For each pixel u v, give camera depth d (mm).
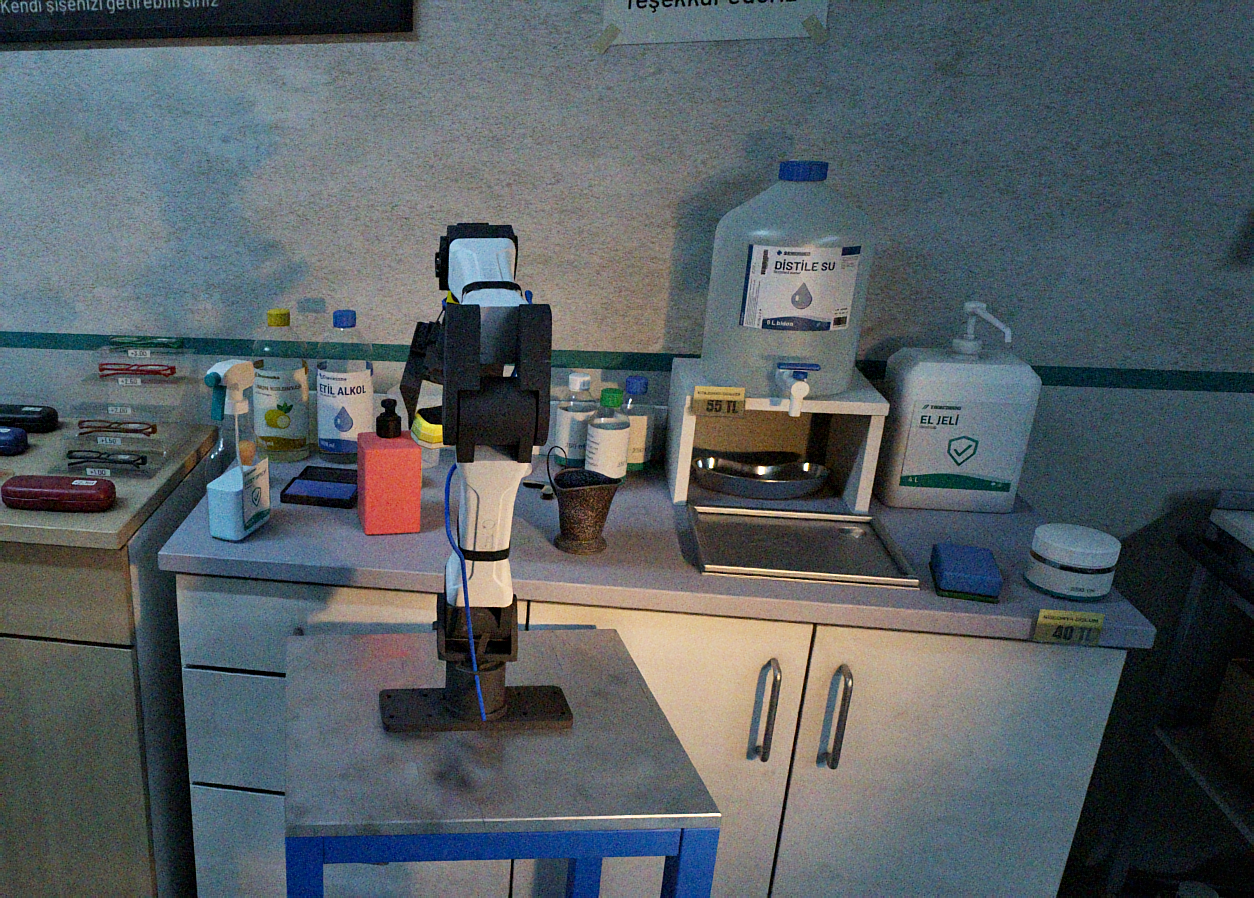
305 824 1021
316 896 1051
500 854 1037
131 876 1741
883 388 1610
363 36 1670
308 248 1807
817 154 1596
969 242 1594
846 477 1598
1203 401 1604
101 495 1554
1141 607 1728
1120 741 1812
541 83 1641
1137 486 1665
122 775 1671
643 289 1716
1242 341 1565
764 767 1418
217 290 1867
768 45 1559
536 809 1033
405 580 1418
